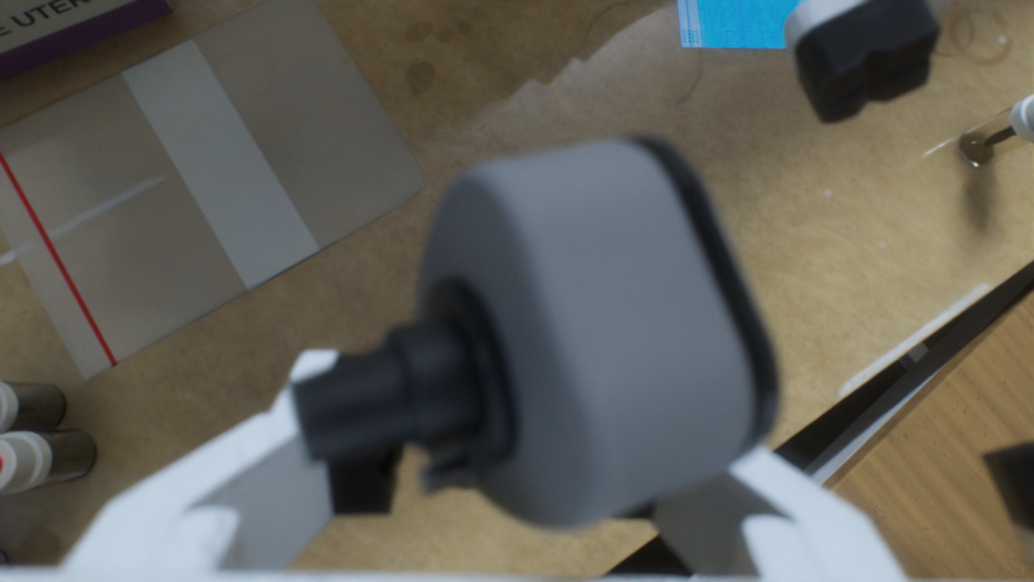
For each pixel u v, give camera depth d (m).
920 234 0.393
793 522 0.070
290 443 0.080
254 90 0.365
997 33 0.424
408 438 0.057
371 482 0.089
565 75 0.387
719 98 0.395
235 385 0.337
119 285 0.340
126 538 0.064
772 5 0.407
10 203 0.341
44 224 0.341
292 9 0.376
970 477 0.410
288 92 0.367
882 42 0.098
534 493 0.056
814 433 1.200
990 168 0.406
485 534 0.337
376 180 0.364
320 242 0.354
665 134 0.387
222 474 0.072
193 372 0.336
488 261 0.053
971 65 0.418
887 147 0.401
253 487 0.076
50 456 0.285
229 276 0.346
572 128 0.381
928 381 0.433
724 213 0.382
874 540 0.067
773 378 0.050
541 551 0.339
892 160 0.400
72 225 0.342
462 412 0.056
